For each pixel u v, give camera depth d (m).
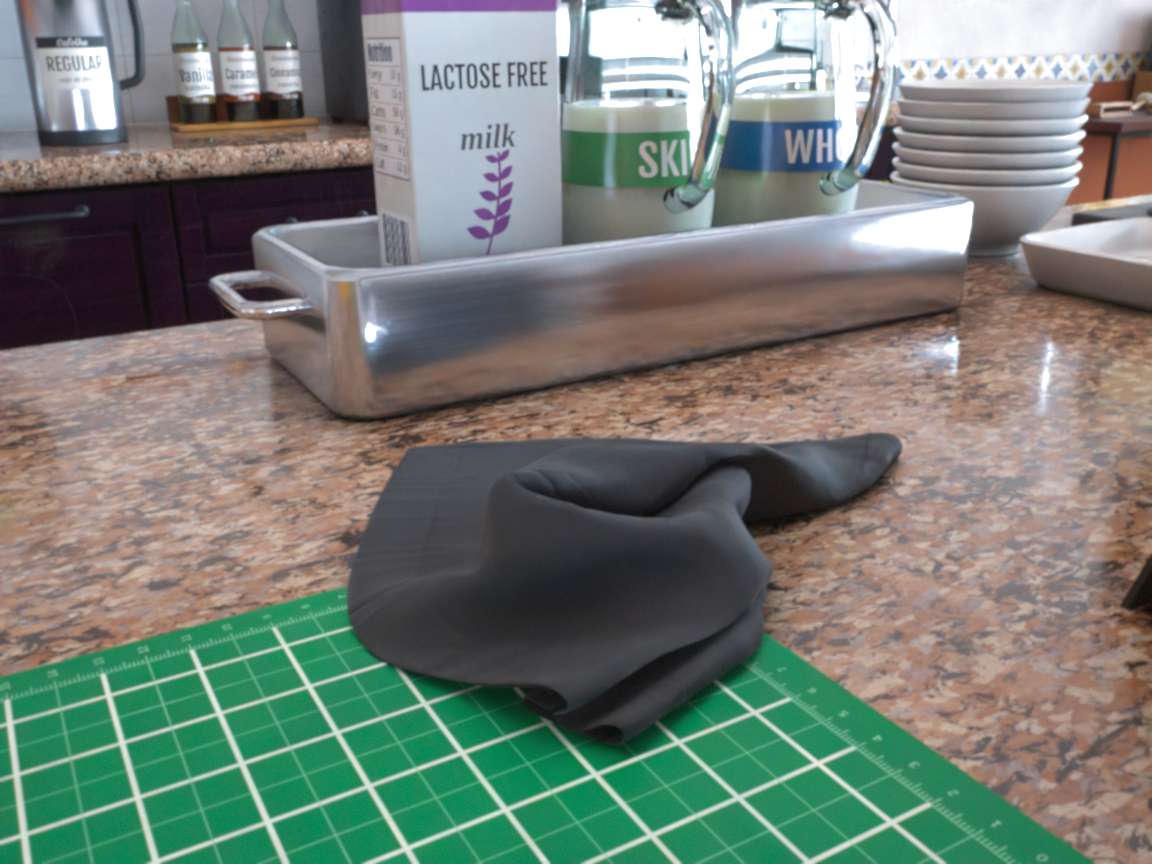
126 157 1.826
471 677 0.300
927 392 0.557
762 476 0.399
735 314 0.619
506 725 0.289
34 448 0.501
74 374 0.612
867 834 0.248
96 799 0.264
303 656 0.323
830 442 0.464
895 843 0.245
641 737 0.283
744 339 0.628
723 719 0.290
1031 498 0.430
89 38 1.939
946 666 0.318
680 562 0.326
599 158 0.610
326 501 0.438
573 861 0.241
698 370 0.600
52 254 1.843
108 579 0.378
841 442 0.464
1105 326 0.674
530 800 0.261
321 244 0.641
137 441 0.508
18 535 0.413
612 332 0.579
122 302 1.923
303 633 0.336
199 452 0.493
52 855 0.246
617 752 0.278
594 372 0.582
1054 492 0.435
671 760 0.274
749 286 0.618
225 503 0.438
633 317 0.584
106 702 0.302
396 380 0.524
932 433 0.501
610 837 0.248
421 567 0.369
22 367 0.627
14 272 1.822
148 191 1.888
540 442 0.491
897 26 3.479
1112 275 0.715
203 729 0.290
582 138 0.615
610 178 0.610
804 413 0.530
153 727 0.291
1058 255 0.745
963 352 0.625
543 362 0.563
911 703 0.301
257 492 0.448
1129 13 4.021
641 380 0.584
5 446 0.504
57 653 0.332
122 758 0.279
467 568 0.349
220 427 0.524
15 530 0.417
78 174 1.791
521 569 0.320
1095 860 0.243
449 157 0.559
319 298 0.515
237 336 0.685
